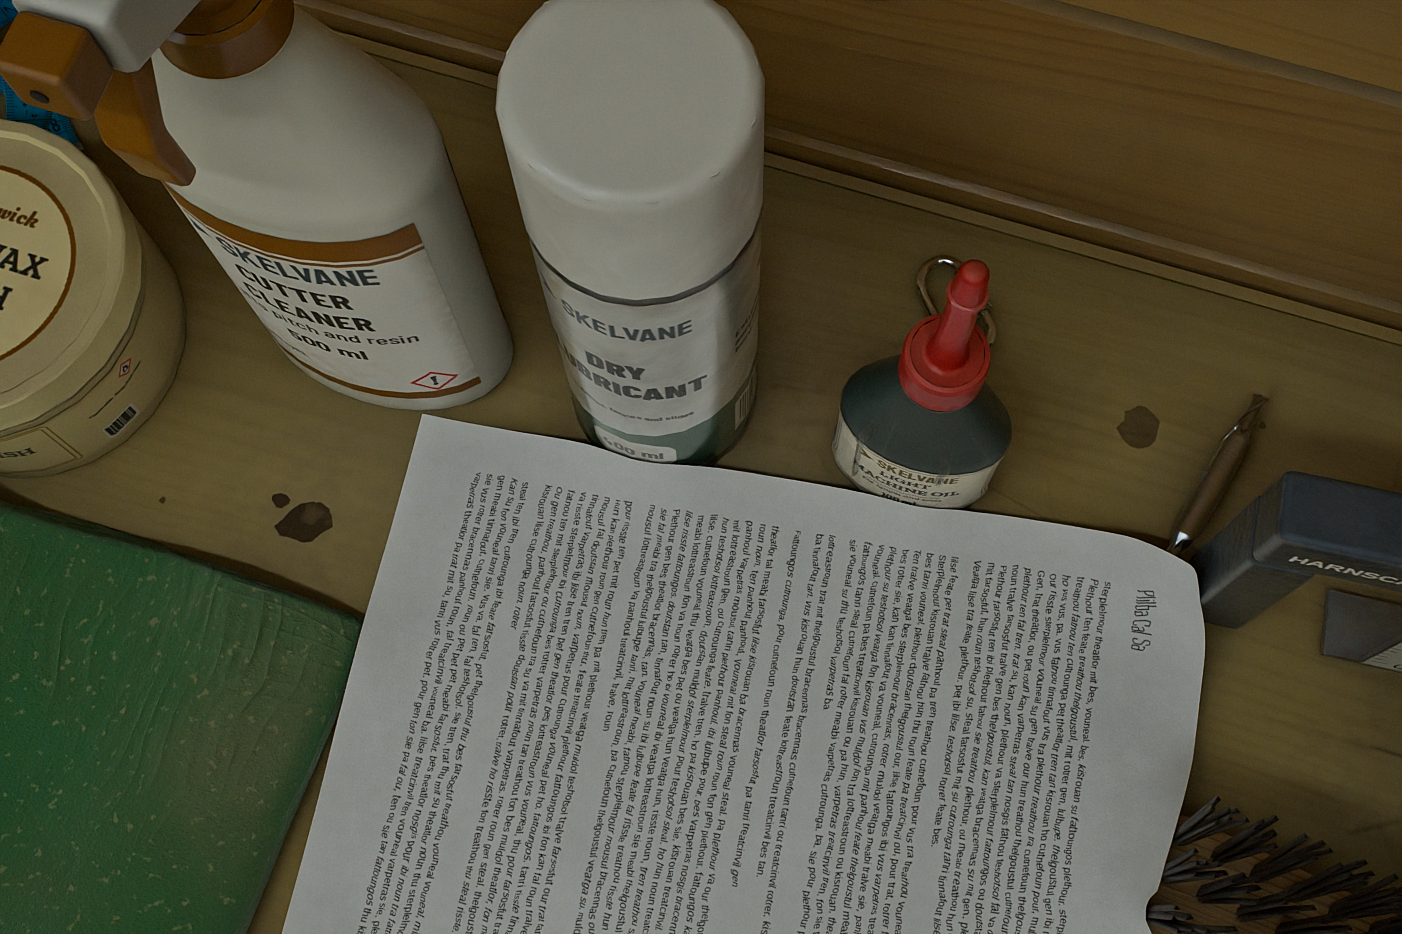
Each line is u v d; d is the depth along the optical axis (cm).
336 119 39.6
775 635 52.8
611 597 53.3
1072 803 50.9
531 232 40.3
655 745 51.7
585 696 52.2
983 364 44.9
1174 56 46.0
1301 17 42.8
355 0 58.2
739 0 50.4
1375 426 54.9
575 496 54.2
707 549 53.7
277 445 55.2
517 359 56.1
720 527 53.8
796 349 56.0
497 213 57.9
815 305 56.6
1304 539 43.4
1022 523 53.5
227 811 49.5
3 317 50.1
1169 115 48.8
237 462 55.0
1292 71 45.3
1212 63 45.8
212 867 48.9
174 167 36.2
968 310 40.9
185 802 49.2
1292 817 50.8
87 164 51.6
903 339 56.1
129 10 31.6
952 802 51.0
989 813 50.9
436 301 47.4
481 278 49.3
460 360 51.9
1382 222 50.5
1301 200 50.8
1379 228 50.9
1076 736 51.6
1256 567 46.0
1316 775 51.2
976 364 44.9
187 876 48.6
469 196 58.1
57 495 54.7
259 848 49.7
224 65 36.9
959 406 45.9
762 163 39.0
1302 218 51.7
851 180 58.1
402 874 50.5
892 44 50.0
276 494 54.6
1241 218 52.9
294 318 49.0
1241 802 51.0
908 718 51.9
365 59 40.8
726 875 50.4
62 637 52.2
